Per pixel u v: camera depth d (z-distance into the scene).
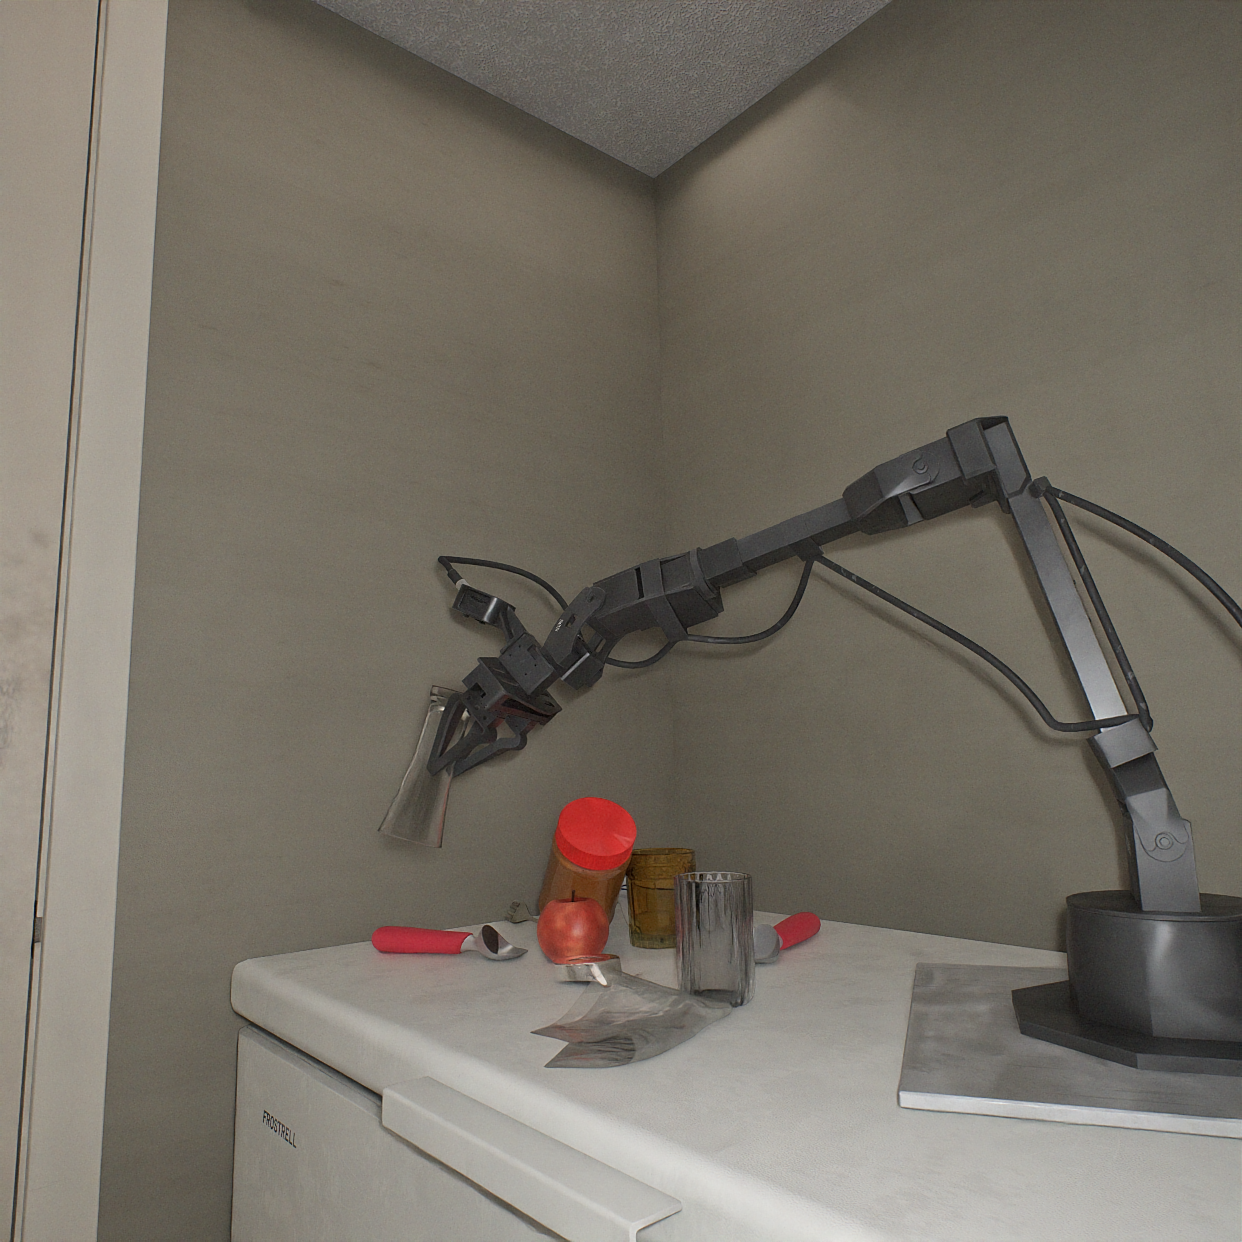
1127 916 0.598
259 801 1.093
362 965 0.938
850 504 0.737
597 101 1.496
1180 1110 0.479
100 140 1.064
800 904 1.307
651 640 1.534
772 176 1.464
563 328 1.503
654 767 1.500
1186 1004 0.572
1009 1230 0.381
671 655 1.555
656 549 1.570
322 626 1.173
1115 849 0.992
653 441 1.601
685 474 1.565
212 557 1.097
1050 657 1.062
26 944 0.929
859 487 0.726
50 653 0.976
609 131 1.567
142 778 1.017
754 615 1.418
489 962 0.937
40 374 1.006
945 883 1.140
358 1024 0.744
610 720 1.455
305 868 1.117
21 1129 0.907
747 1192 0.429
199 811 1.049
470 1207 0.604
